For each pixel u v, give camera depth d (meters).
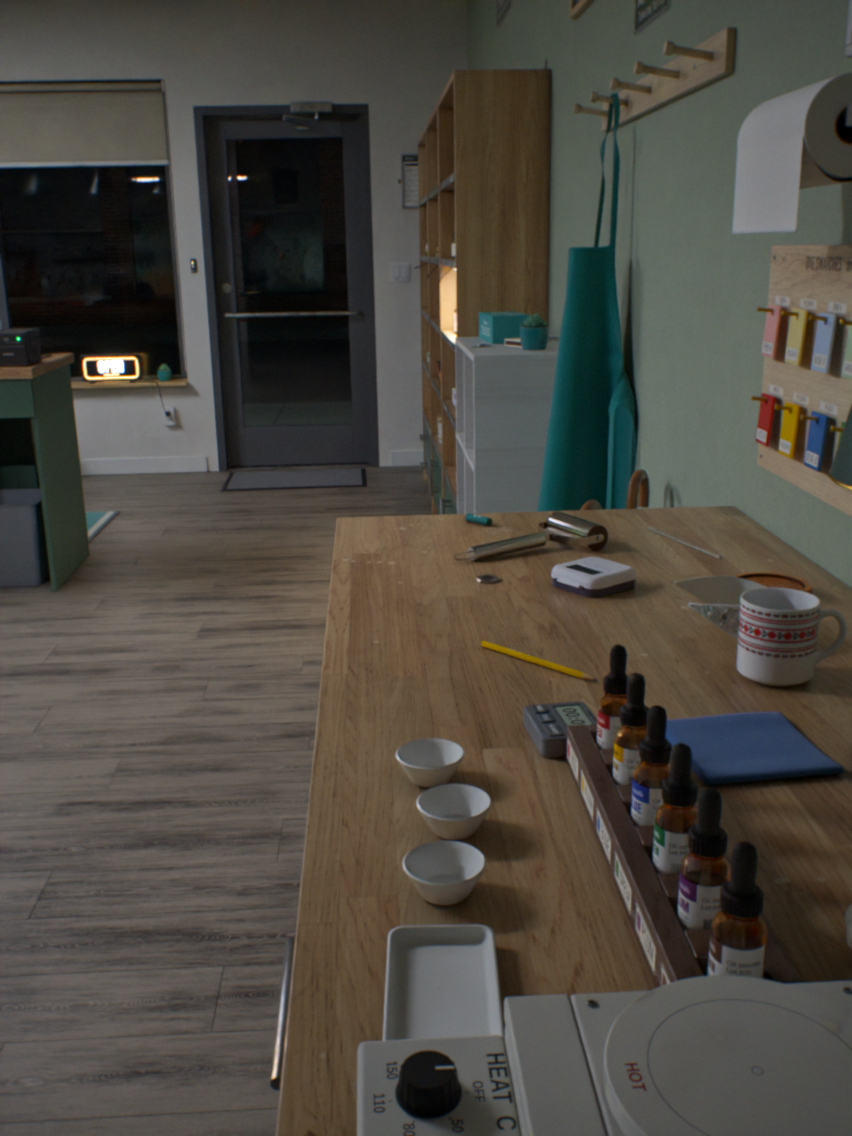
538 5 3.830
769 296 1.682
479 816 0.848
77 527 4.893
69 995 2.074
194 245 6.583
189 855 2.546
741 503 1.891
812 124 1.221
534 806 0.909
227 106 6.379
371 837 0.866
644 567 1.570
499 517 1.874
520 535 1.756
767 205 1.340
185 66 6.309
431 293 5.420
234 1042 1.943
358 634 1.321
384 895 0.788
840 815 0.886
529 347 3.164
